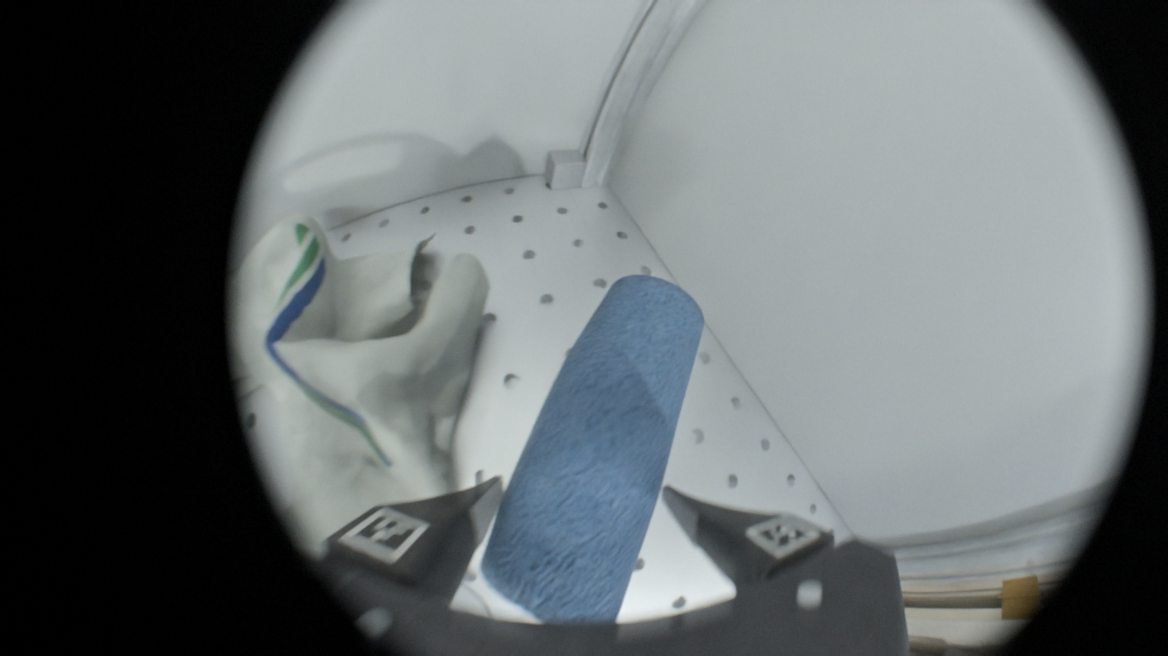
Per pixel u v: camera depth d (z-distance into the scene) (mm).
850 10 74
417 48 53
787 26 109
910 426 139
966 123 64
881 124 105
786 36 114
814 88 123
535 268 203
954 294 104
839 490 196
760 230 193
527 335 171
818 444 205
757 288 211
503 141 193
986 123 54
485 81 124
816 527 58
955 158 79
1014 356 73
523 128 197
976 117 58
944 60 54
